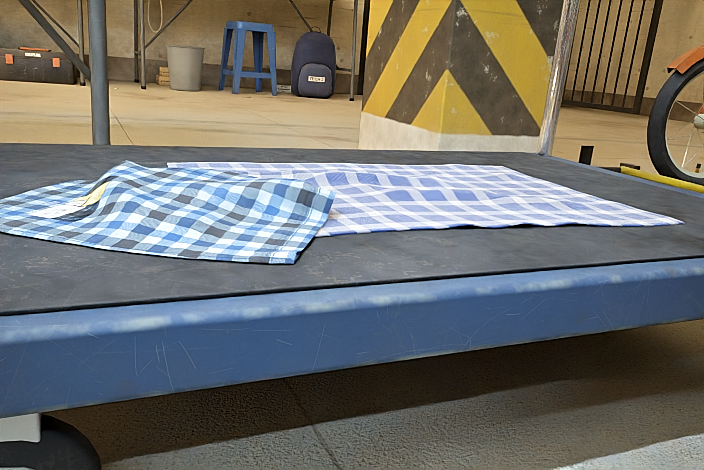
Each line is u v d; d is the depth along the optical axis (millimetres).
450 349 395
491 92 1397
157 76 4278
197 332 321
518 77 1413
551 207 623
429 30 1402
